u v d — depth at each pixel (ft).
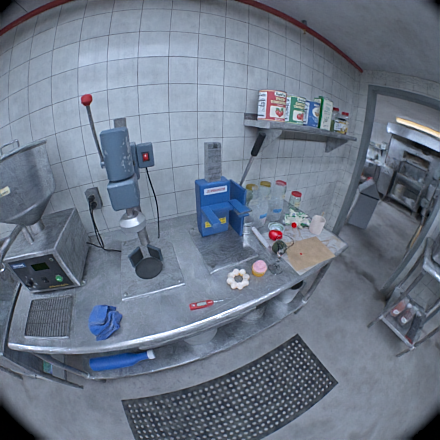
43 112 1.410
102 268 2.100
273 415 1.803
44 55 0.897
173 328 1.516
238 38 2.135
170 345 2.827
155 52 1.817
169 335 1.454
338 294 4.633
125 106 2.085
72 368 1.428
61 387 1.356
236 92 2.716
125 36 1.452
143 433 1.177
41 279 1.349
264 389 2.430
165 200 3.186
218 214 2.716
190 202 3.453
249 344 3.536
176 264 2.261
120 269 2.140
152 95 2.185
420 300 2.695
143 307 1.690
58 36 0.842
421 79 1.649
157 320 1.574
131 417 1.477
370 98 3.543
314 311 4.231
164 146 2.694
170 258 2.351
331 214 6.362
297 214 3.444
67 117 1.692
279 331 3.809
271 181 4.157
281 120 2.645
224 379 2.701
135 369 2.200
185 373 2.796
